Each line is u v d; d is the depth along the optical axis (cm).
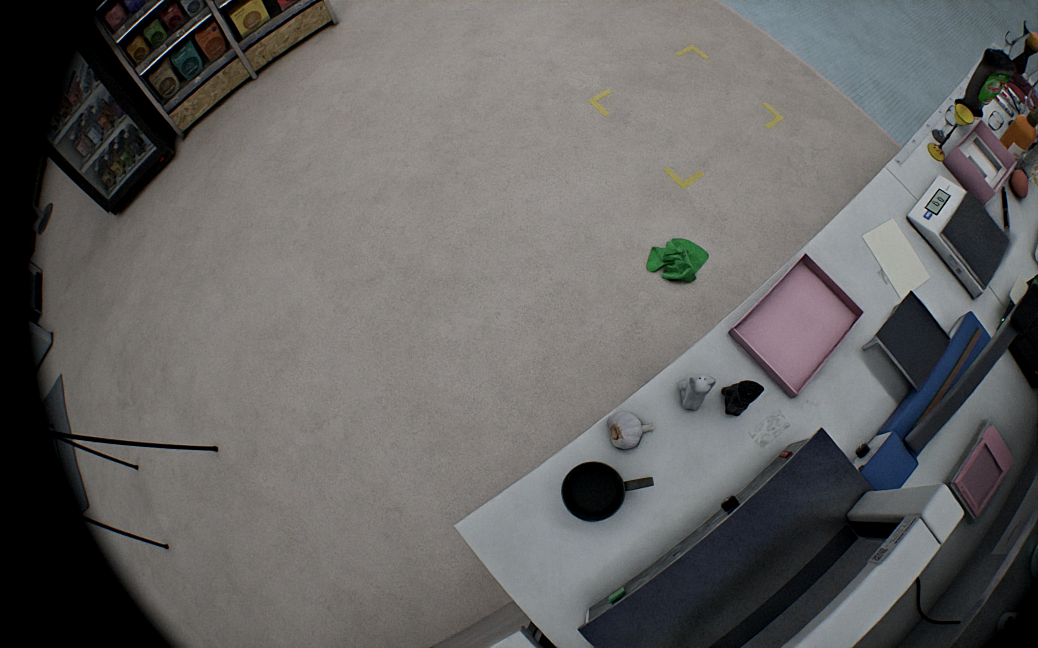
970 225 83.7
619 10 244.5
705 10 244.6
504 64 229.0
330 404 166.1
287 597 134.2
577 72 224.8
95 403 161.5
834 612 36.5
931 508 39.5
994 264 79.9
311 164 210.4
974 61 239.7
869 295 84.3
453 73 228.3
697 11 244.1
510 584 67.2
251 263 190.7
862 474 64.0
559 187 199.0
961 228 83.5
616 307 178.6
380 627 132.4
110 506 139.5
